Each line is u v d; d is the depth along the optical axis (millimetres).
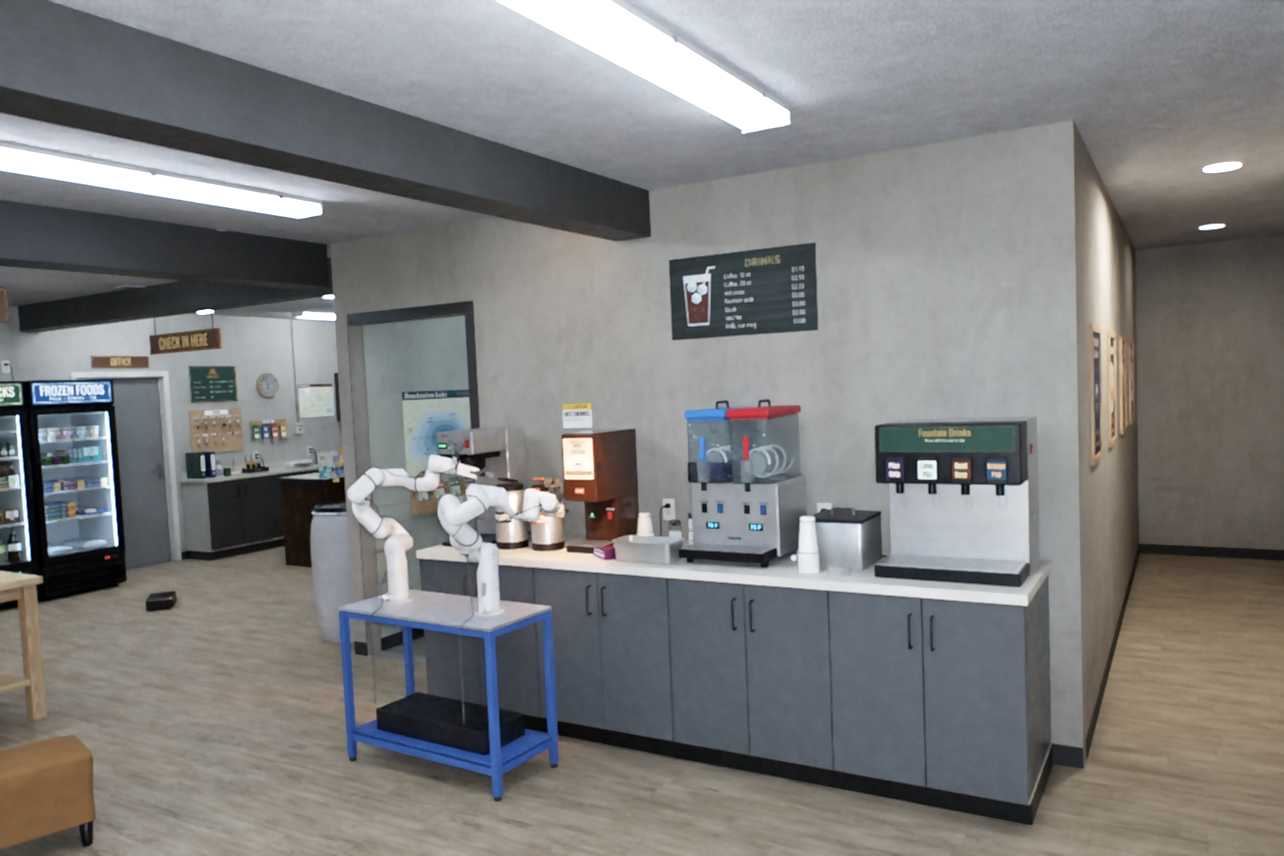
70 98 2347
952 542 3866
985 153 4019
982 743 3521
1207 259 8042
